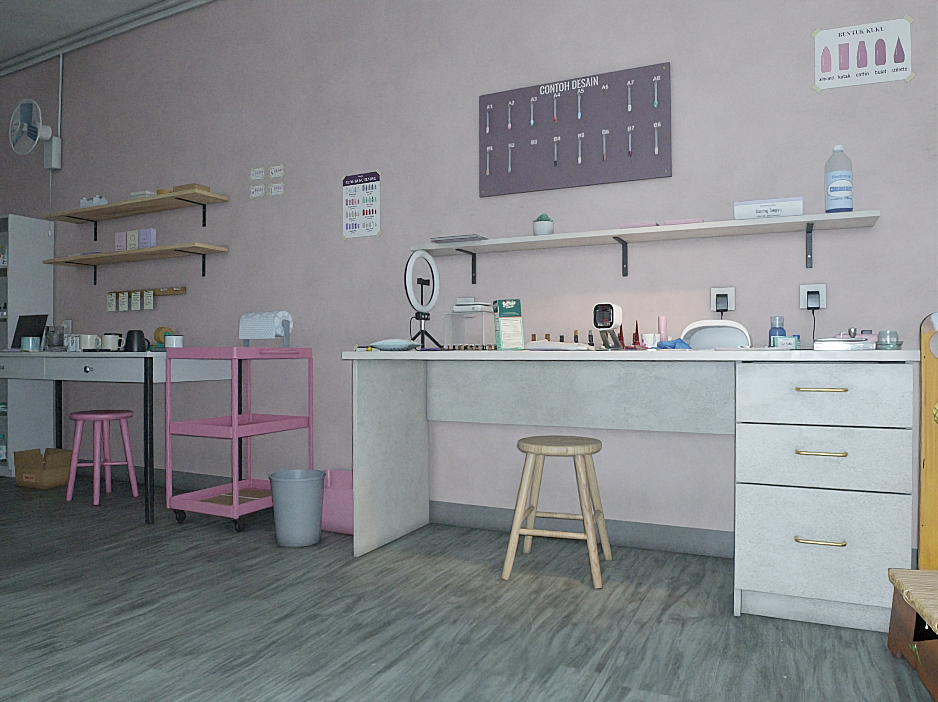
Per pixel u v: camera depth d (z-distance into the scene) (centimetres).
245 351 274.7
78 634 171.2
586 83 260.6
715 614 186.7
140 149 376.4
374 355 233.7
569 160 263.6
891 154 216.2
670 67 247.8
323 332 318.1
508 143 275.1
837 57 223.0
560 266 266.7
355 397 242.0
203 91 354.5
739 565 183.3
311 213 321.6
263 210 335.0
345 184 312.7
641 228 232.9
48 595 198.7
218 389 348.3
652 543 250.5
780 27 231.0
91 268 395.3
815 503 175.0
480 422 277.5
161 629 175.8
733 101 238.0
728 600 197.2
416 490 280.3
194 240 356.5
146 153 374.1
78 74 403.0
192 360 309.0
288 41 328.7
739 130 237.2
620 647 166.3
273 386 331.7
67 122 407.2
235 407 269.5
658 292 249.8
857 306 220.8
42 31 392.7
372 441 250.8
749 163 235.8
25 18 376.1
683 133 245.8
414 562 235.9
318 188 319.8
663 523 248.7
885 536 167.7
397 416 266.9
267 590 206.8
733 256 238.2
